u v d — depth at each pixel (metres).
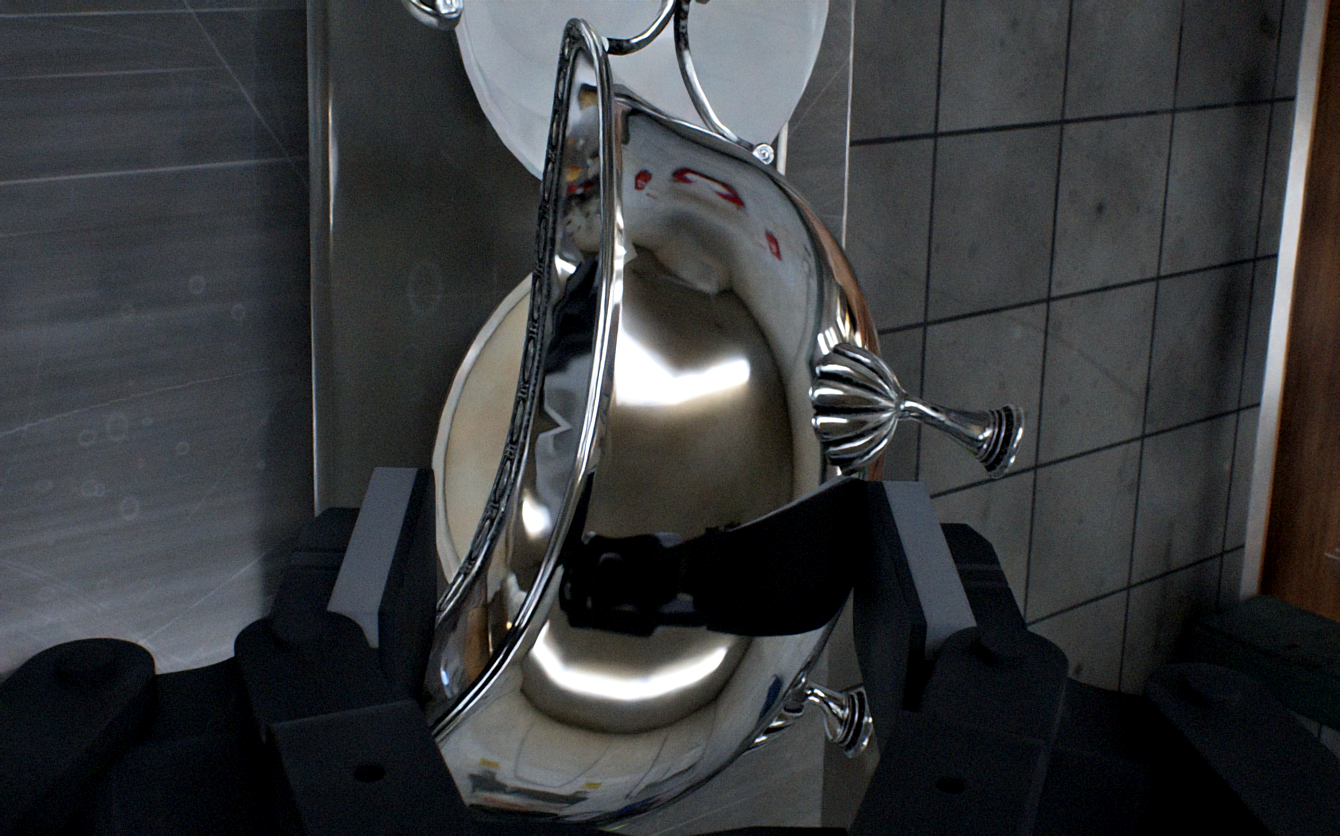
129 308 0.427
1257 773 0.146
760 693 0.198
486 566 0.249
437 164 0.471
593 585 0.182
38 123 0.403
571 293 0.247
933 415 0.202
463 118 0.473
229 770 0.156
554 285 0.247
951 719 0.152
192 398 0.443
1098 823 0.159
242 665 0.155
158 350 0.434
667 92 0.483
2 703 0.148
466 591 0.248
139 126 0.418
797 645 0.199
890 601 0.183
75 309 0.419
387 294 0.471
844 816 1.927
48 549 0.428
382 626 0.168
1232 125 2.082
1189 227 2.075
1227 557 2.301
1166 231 2.048
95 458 0.431
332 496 0.453
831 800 1.906
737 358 0.188
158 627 0.452
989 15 1.773
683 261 0.189
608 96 0.191
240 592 0.465
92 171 0.413
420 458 0.490
